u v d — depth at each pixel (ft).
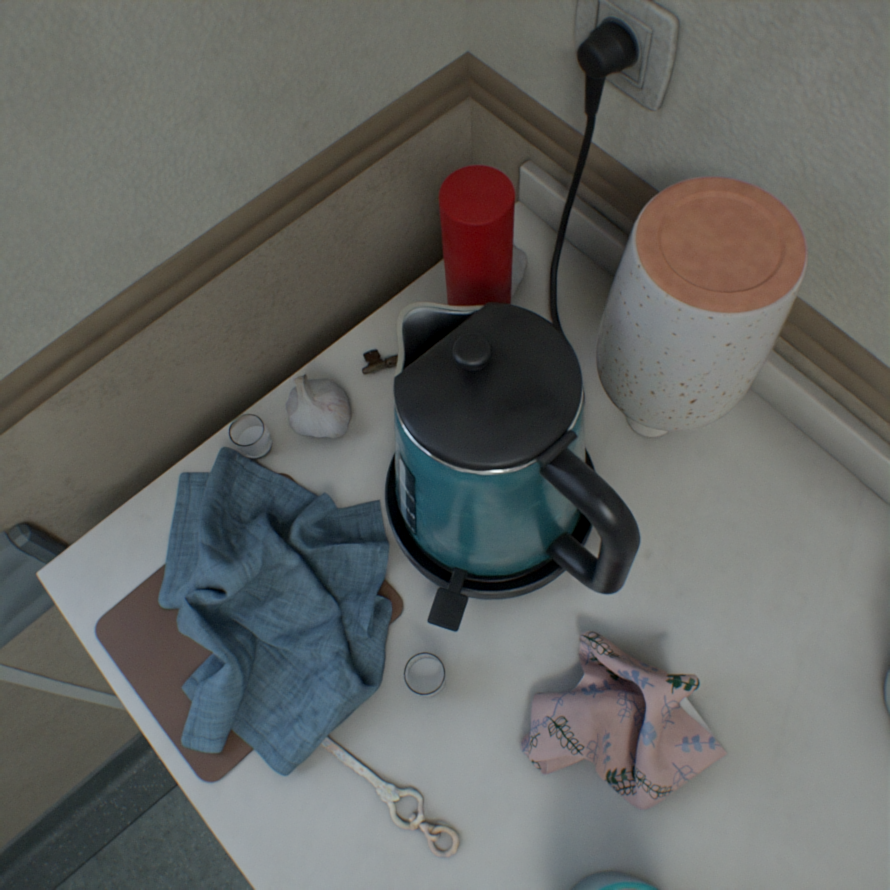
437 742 2.022
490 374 1.600
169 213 2.086
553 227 2.621
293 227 2.462
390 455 2.346
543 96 2.298
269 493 2.309
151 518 2.314
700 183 1.650
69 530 2.755
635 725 1.945
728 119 1.810
